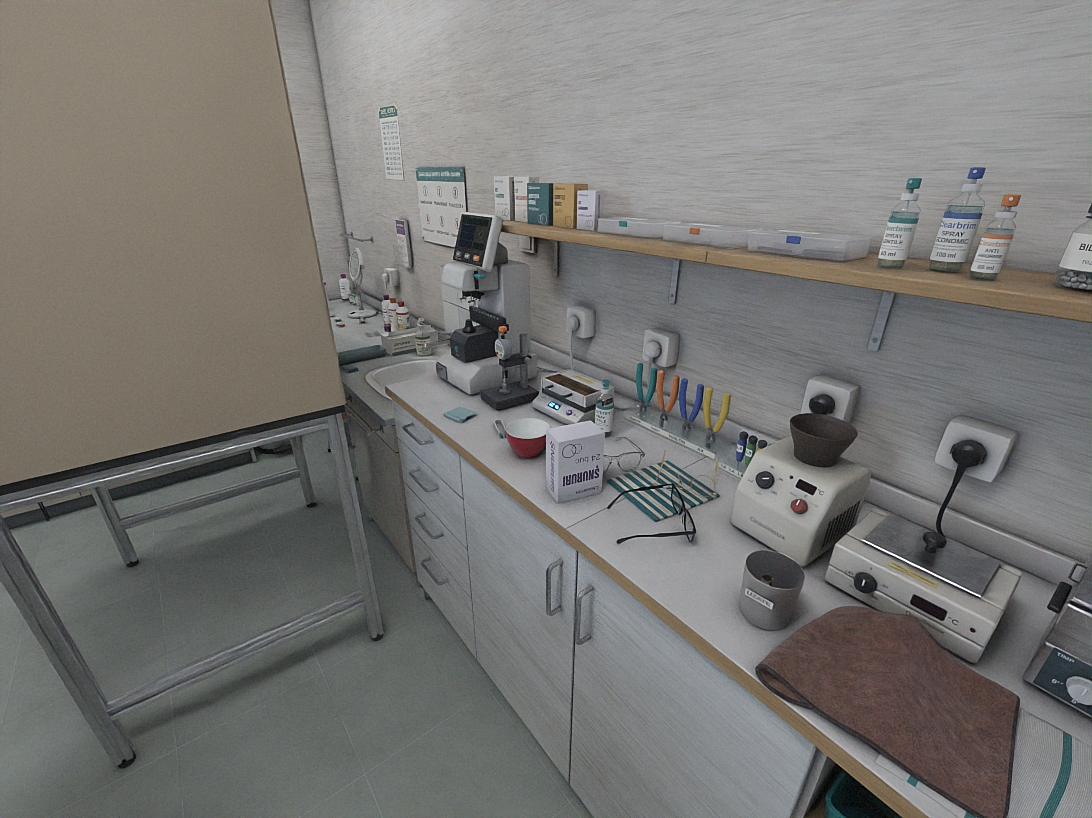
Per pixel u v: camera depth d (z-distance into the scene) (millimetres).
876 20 810
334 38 2496
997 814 509
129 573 2052
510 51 1510
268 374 1237
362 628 1811
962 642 667
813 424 893
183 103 977
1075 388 739
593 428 988
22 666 1663
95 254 977
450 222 2049
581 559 934
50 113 880
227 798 1316
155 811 1288
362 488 2258
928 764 548
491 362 1495
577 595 918
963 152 769
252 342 1192
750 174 1036
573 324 1504
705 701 761
